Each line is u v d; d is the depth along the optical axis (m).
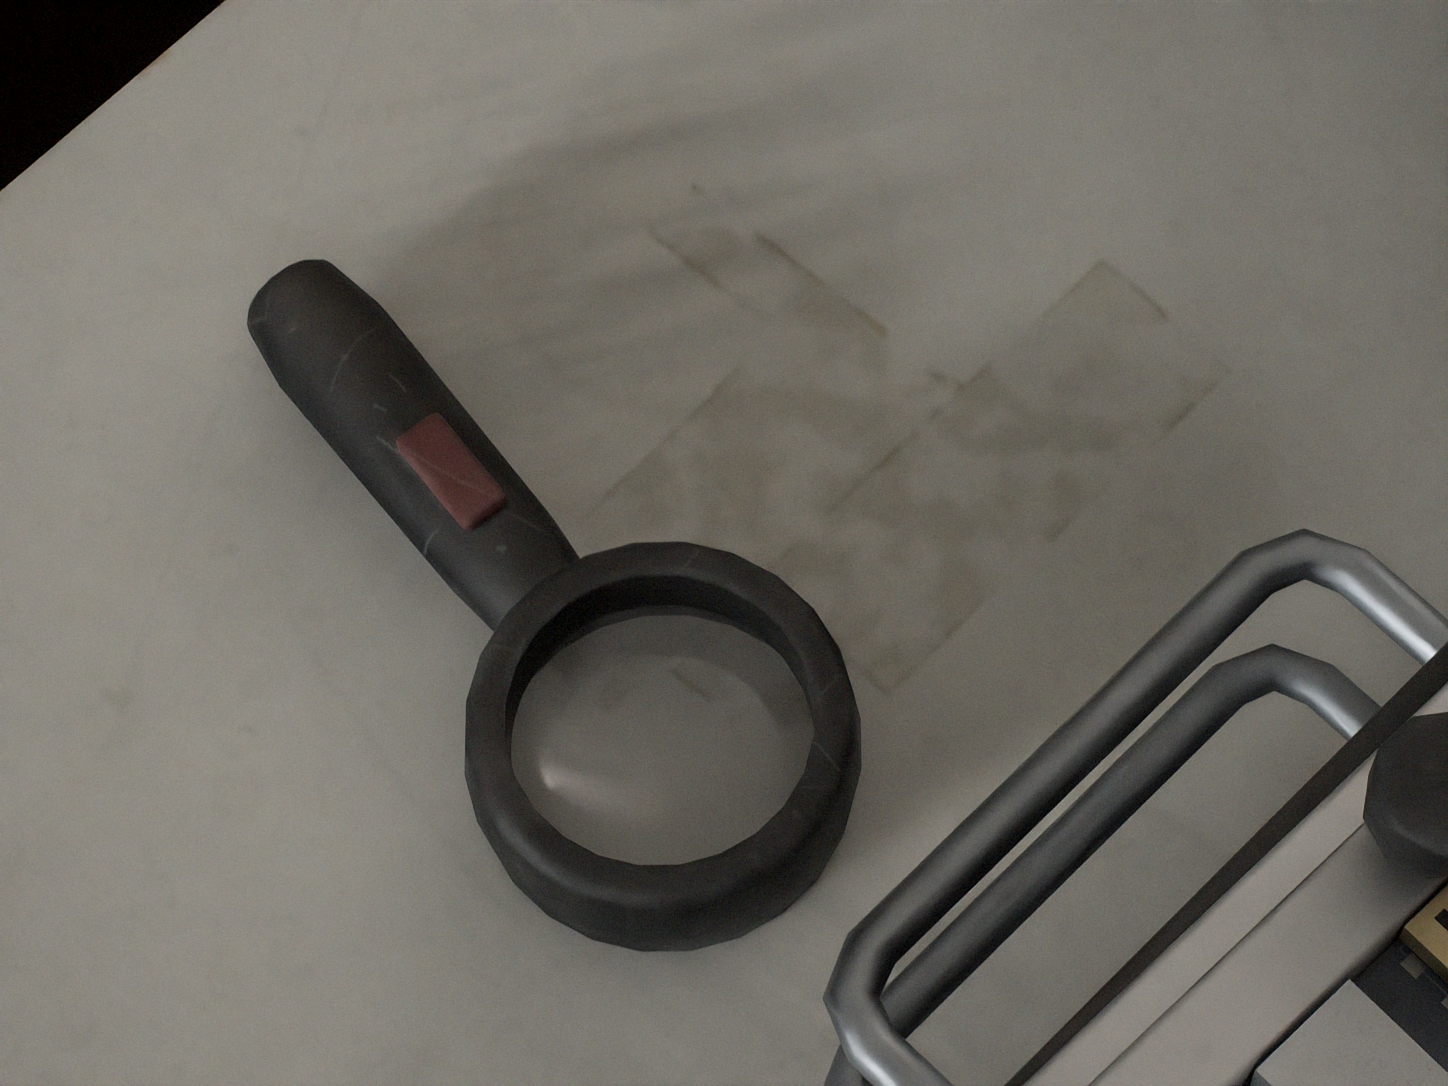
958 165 0.585
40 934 0.546
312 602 0.563
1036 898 0.517
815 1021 0.539
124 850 0.550
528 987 0.542
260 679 0.559
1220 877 0.462
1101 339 0.575
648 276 0.580
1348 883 0.420
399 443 0.548
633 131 0.588
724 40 0.593
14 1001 0.542
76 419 0.573
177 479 0.570
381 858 0.549
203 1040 0.540
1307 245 0.579
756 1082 0.536
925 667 0.557
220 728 0.556
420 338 0.577
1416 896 0.420
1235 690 0.526
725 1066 0.537
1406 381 0.571
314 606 0.562
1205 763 0.551
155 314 0.579
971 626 0.559
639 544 0.541
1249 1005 0.416
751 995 0.541
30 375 0.576
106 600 0.563
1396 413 0.569
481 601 0.547
